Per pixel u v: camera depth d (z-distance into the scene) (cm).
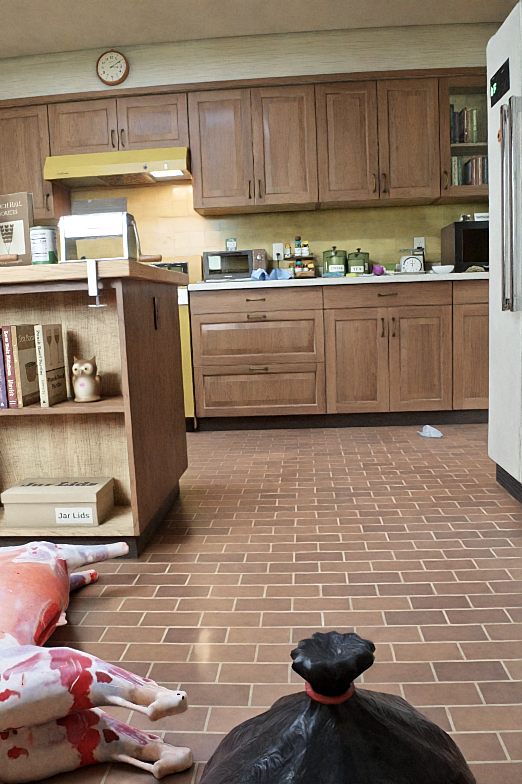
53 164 378.7
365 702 58.7
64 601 145.7
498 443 236.3
